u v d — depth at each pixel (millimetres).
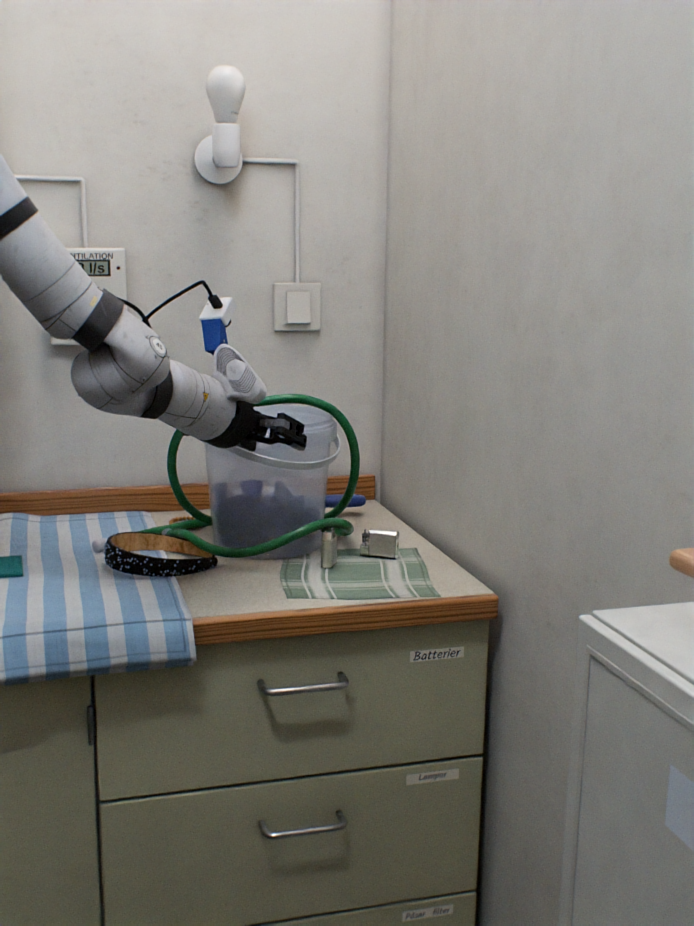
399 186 1682
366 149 1720
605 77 1065
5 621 1235
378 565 1470
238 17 1624
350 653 1336
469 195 1413
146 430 1729
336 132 1701
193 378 1182
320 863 1394
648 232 1004
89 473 1721
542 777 1286
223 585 1382
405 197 1657
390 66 1695
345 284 1761
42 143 1592
